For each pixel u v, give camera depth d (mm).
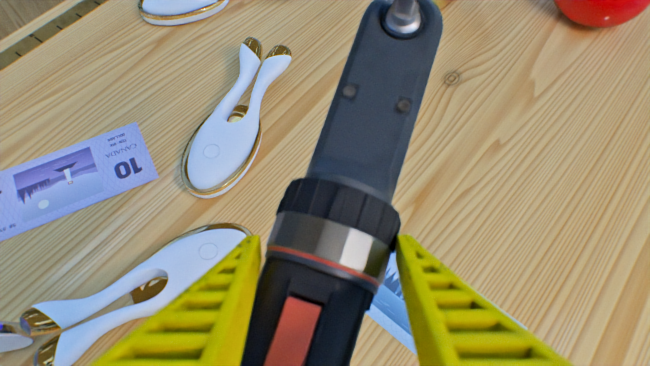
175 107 442
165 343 89
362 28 156
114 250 368
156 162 410
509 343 88
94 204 388
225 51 481
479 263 365
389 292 352
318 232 123
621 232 380
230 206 389
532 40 493
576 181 404
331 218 123
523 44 490
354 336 123
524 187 401
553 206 391
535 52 484
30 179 400
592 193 398
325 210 125
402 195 396
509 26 504
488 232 379
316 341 117
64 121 433
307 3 520
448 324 95
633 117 441
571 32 500
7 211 384
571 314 345
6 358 326
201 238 348
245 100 447
